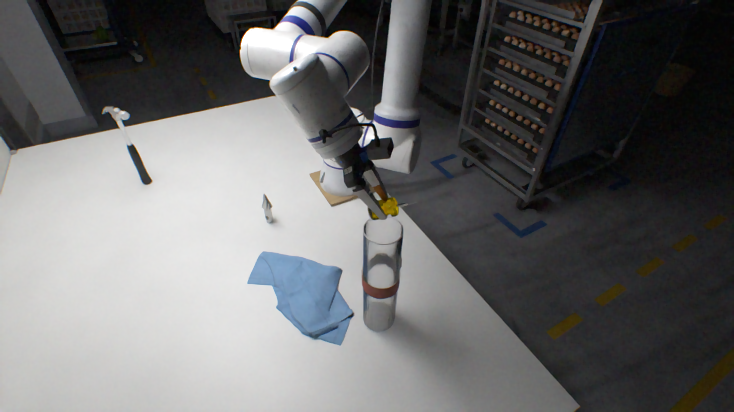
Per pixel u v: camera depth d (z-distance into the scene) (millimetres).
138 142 1728
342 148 690
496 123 2579
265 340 1010
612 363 1760
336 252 1248
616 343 1836
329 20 873
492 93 2434
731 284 2115
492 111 2484
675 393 1662
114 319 1050
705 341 1852
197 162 1617
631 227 2447
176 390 910
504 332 1039
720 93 4005
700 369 1745
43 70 2876
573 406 897
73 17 4470
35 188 1470
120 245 1256
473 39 4520
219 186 1497
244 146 1717
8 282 1137
